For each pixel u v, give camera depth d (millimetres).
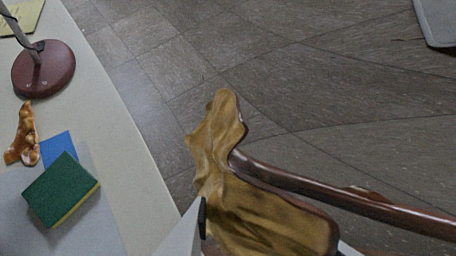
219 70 887
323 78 725
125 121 286
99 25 1384
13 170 325
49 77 363
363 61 720
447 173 588
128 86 1090
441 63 680
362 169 611
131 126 279
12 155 335
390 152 616
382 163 610
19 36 334
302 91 724
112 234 222
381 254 493
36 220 271
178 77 978
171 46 1073
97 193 255
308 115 689
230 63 876
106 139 287
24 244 259
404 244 555
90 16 1461
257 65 820
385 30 748
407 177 593
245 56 858
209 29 1004
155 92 1003
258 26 895
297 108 706
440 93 651
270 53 821
